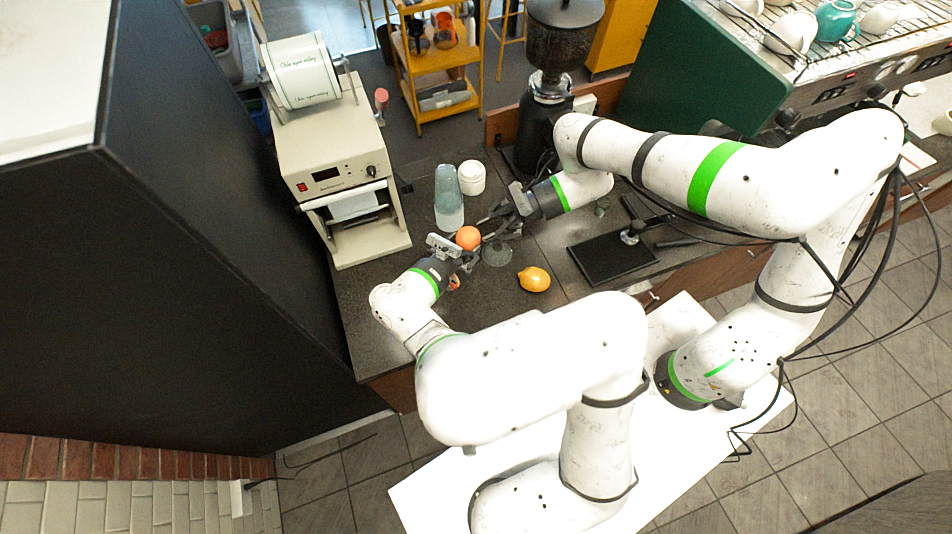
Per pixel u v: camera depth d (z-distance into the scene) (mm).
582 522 662
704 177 601
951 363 1916
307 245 1115
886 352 1953
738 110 987
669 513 1657
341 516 1693
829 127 568
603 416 507
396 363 1073
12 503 744
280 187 1027
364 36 3424
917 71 1004
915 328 2006
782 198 521
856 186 533
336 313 1198
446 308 1148
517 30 3390
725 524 1633
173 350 715
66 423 804
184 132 560
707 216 634
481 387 400
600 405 488
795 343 808
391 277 1204
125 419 885
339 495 1732
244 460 1568
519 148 1274
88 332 590
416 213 1320
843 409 1832
